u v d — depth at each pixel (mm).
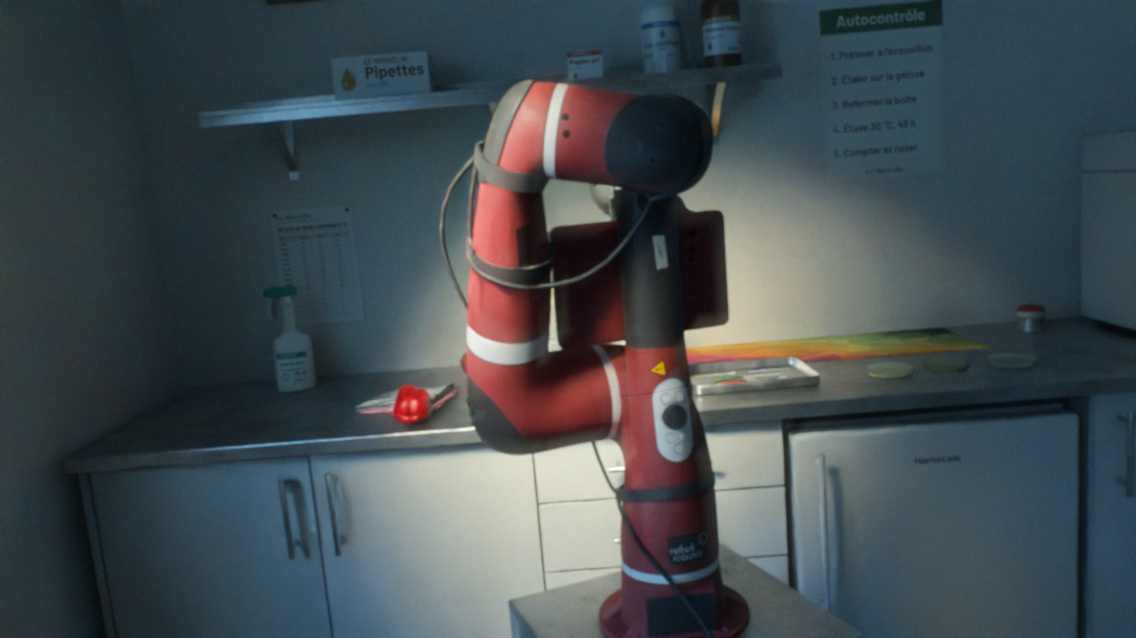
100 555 1813
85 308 1932
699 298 1228
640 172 948
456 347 2329
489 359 1117
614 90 1976
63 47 1928
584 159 957
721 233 1231
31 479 1703
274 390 2215
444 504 1788
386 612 1826
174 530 1803
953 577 1791
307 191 2269
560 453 1768
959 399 1702
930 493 1763
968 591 1796
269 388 2244
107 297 2024
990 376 1780
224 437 1805
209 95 2233
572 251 1156
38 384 1748
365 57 2040
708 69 1967
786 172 2249
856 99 2213
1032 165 2240
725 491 1778
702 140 954
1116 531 1783
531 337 1105
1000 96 2214
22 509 1669
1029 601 1798
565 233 1151
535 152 962
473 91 1980
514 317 1080
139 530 1803
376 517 1794
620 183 969
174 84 2230
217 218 2282
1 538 1605
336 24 2202
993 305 2297
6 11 1741
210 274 2305
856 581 1795
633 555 1199
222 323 2326
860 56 2197
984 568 1787
